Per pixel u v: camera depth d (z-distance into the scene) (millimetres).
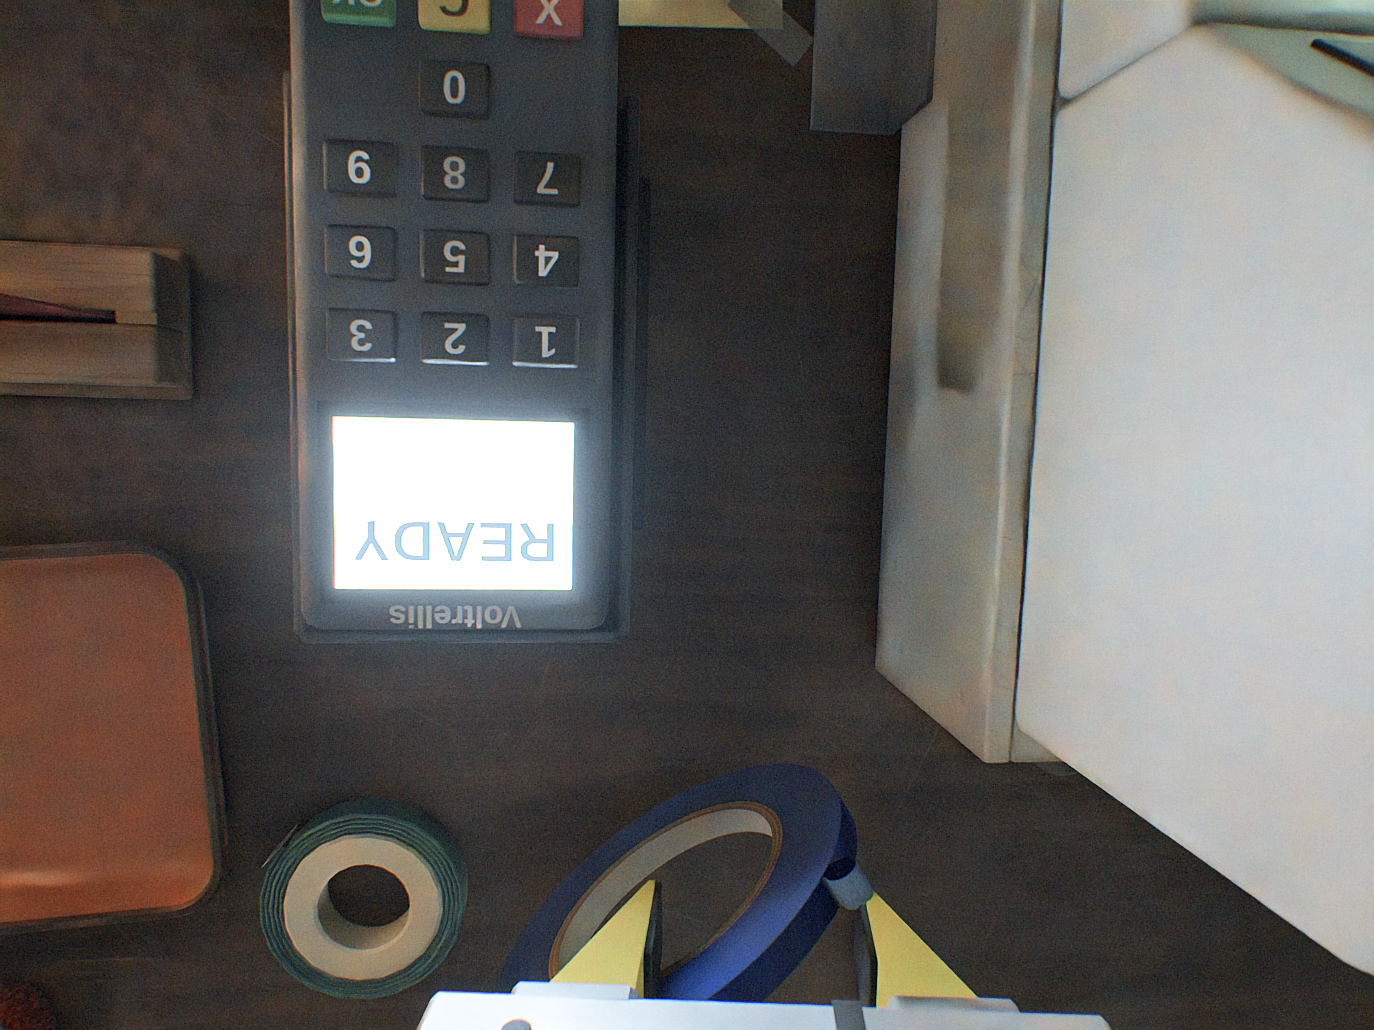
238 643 337
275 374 329
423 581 247
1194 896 397
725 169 340
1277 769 163
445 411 243
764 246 344
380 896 354
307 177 234
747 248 344
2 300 247
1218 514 179
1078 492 228
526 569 250
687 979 254
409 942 339
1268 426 167
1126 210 210
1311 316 157
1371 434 145
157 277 295
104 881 332
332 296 237
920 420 315
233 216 321
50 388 314
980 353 270
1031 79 244
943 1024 190
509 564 249
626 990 214
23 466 322
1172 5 196
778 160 342
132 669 330
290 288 258
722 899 371
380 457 242
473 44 235
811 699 366
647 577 353
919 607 314
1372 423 145
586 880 339
